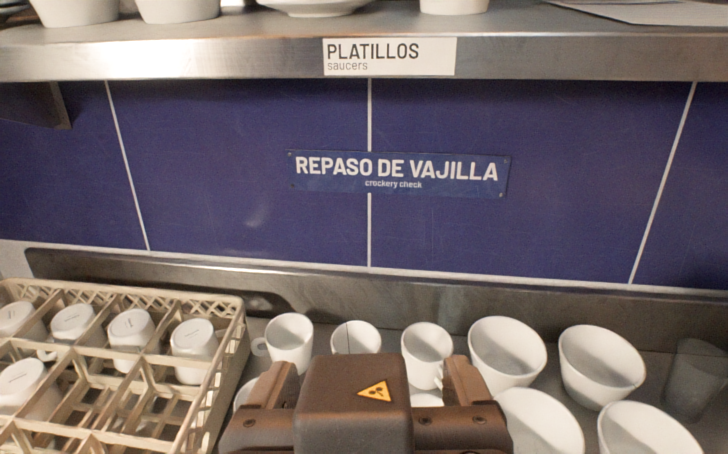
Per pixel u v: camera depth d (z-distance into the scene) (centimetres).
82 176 78.2
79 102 71.5
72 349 63.9
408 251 73.5
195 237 79.9
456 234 70.5
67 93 71.1
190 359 61.3
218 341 69.4
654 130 58.3
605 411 54.2
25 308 73.4
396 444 10.3
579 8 39.5
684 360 68.6
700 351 69.0
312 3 38.1
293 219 74.5
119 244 83.9
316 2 38.0
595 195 63.7
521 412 58.3
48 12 44.9
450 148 64.4
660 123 57.7
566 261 69.3
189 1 42.1
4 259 91.7
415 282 72.6
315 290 76.8
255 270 77.3
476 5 38.6
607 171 61.9
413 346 70.9
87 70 35.7
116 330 68.1
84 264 83.8
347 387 11.7
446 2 38.5
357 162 67.5
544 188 64.6
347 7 40.5
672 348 69.7
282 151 69.2
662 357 69.4
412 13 41.6
